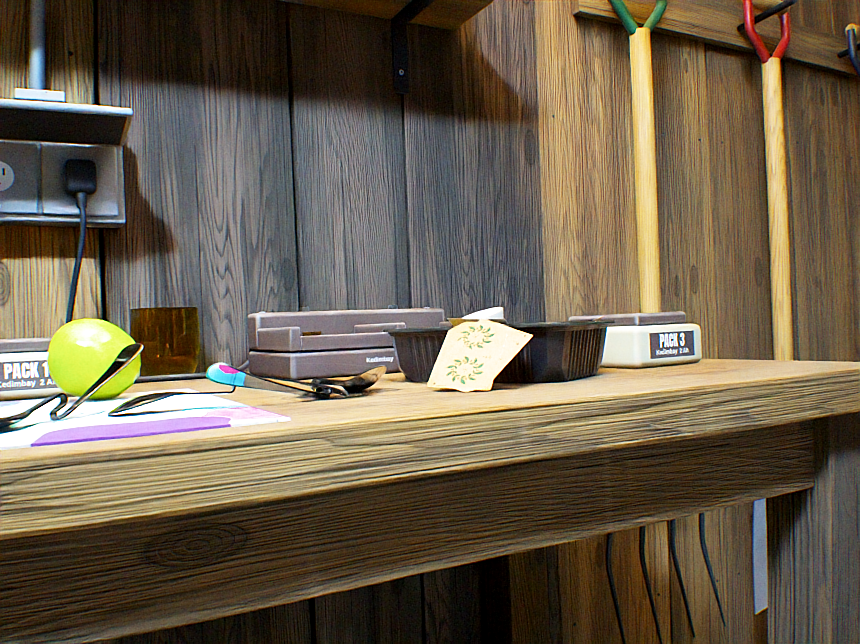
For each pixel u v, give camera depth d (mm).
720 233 1454
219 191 1003
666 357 751
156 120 967
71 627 381
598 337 664
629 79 1354
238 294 1011
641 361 732
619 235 1336
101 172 885
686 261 1412
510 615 1104
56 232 906
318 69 1070
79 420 461
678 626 1382
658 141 1384
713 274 1445
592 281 1305
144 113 960
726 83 1472
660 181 1385
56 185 862
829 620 652
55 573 378
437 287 1156
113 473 356
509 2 1231
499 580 1126
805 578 674
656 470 574
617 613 1178
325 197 1070
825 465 655
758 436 629
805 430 659
